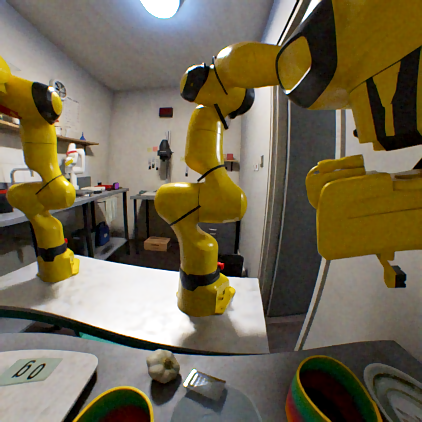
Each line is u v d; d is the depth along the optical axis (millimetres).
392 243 140
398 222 134
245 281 792
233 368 256
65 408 177
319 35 133
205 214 524
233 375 242
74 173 1868
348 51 124
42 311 479
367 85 115
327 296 565
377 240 145
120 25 1328
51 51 1535
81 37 1460
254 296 688
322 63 140
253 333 503
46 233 601
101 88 2354
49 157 568
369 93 115
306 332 673
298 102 204
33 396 187
